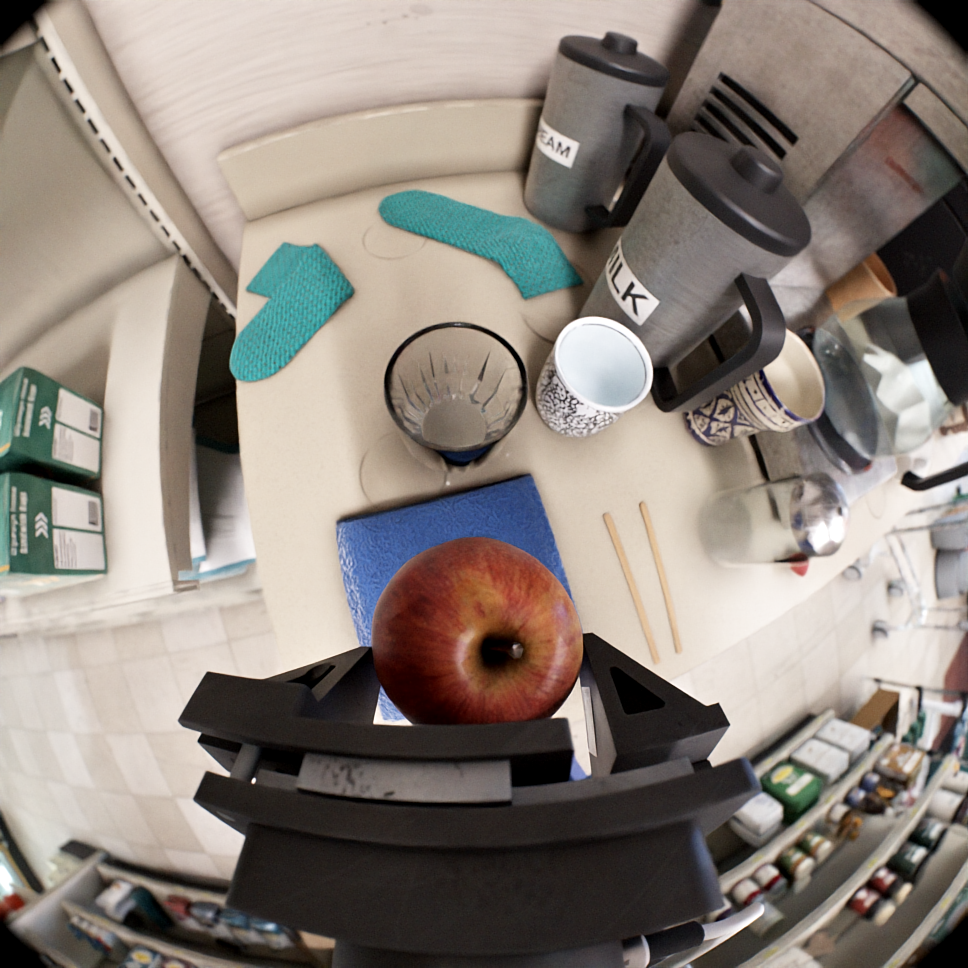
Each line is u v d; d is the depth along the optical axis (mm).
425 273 331
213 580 530
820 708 1153
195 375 324
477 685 90
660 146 204
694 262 170
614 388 286
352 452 292
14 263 151
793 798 739
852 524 328
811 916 280
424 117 275
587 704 104
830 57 69
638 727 78
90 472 221
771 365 250
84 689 889
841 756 770
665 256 182
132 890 546
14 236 128
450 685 87
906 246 265
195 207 289
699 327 219
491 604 94
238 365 292
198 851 807
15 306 193
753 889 490
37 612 199
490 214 348
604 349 267
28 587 164
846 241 216
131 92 118
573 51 165
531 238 341
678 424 324
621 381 274
